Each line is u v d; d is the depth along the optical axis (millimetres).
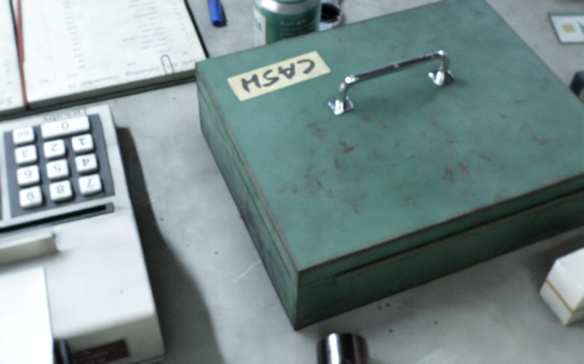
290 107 622
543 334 592
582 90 747
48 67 759
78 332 499
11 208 617
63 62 765
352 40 681
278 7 679
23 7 822
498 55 673
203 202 670
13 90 741
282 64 657
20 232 566
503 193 568
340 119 615
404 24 698
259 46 672
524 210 586
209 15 845
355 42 679
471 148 597
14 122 729
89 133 674
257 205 579
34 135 671
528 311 605
